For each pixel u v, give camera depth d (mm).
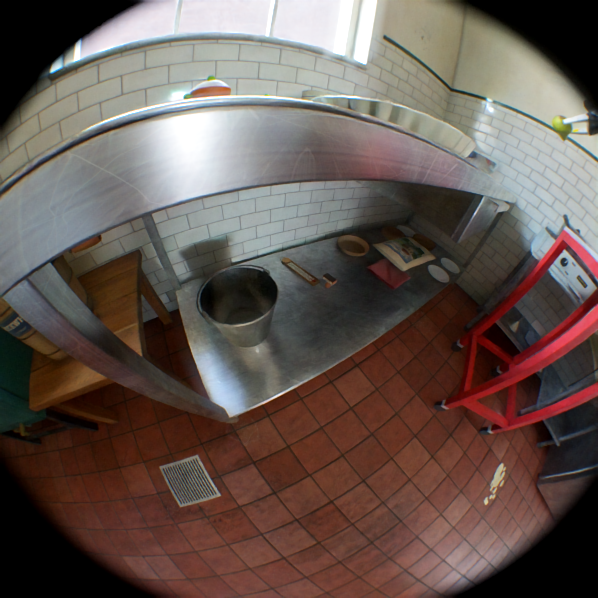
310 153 80
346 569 229
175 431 602
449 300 1278
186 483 458
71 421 344
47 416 234
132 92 228
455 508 378
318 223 1135
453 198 359
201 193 70
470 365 708
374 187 543
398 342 1011
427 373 892
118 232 547
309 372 672
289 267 1005
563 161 310
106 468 371
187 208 670
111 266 566
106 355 125
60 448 302
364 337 787
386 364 920
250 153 67
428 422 716
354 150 89
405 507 439
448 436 657
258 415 716
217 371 634
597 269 148
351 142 84
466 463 540
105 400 590
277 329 776
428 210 433
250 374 644
